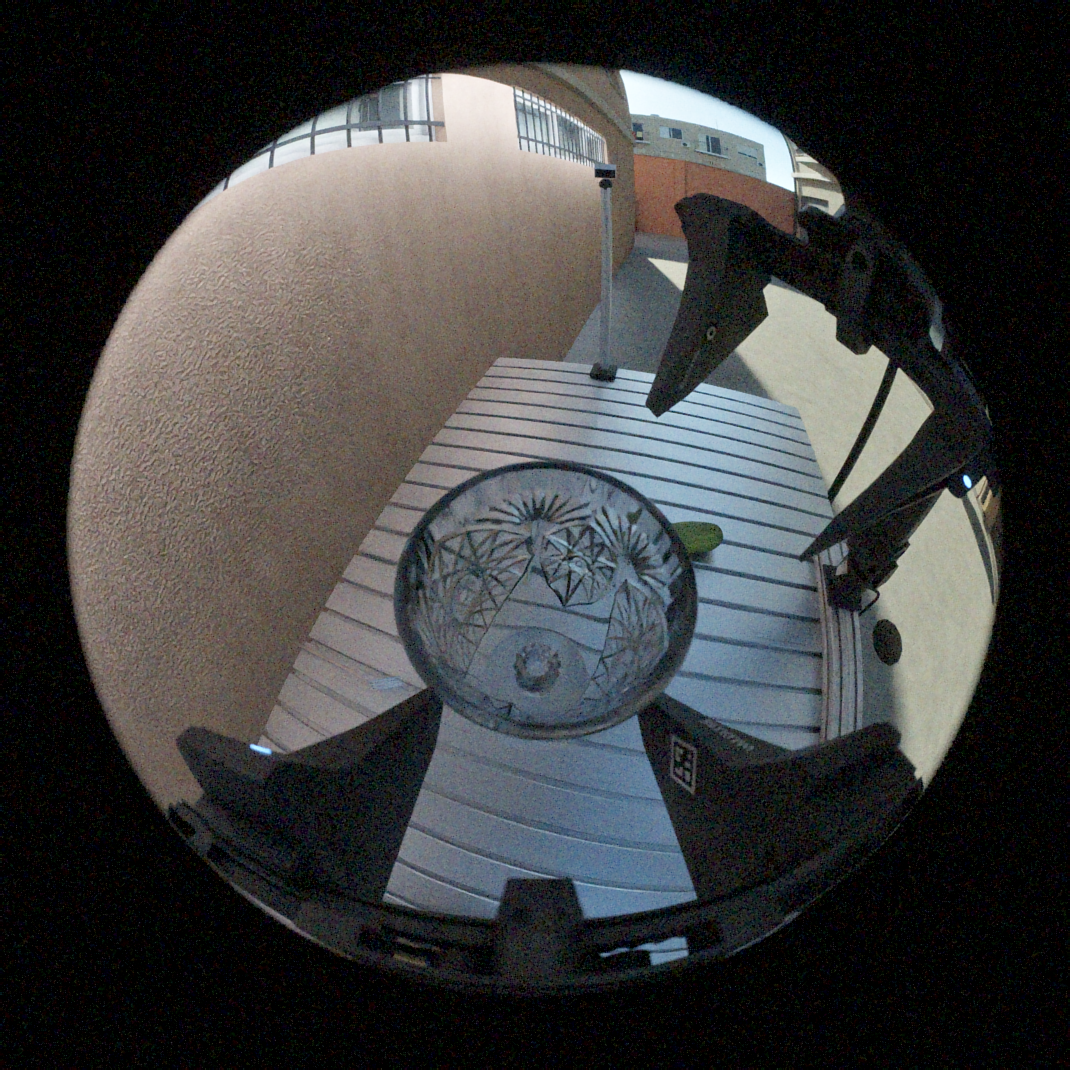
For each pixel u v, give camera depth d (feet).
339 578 2.909
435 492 2.094
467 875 0.926
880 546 1.007
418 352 3.258
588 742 1.279
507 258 4.374
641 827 1.015
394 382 3.055
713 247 0.300
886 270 0.173
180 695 1.359
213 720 1.610
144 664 1.100
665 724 0.291
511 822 1.068
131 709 0.880
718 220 0.271
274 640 2.235
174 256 0.677
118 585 0.954
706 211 0.276
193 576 1.524
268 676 2.175
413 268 2.745
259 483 1.948
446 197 2.694
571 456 2.202
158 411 1.098
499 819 1.076
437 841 1.015
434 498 2.066
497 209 3.659
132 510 1.046
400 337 2.936
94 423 0.610
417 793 0.283
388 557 1.834
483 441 2.347
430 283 3.059
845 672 1.154
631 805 1.075
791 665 1.319
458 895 0.865
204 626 1.613
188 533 1.465
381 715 0.284
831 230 0.203
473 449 2.340
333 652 1.556
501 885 0.900
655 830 0.999
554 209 5.418
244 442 1.760
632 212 16.212
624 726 1.272
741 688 1.300
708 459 2.130
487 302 4.248
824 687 1.202
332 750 0.214
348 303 2.220
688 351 0.361
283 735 1.251
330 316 2.108
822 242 0.241
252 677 2.017
